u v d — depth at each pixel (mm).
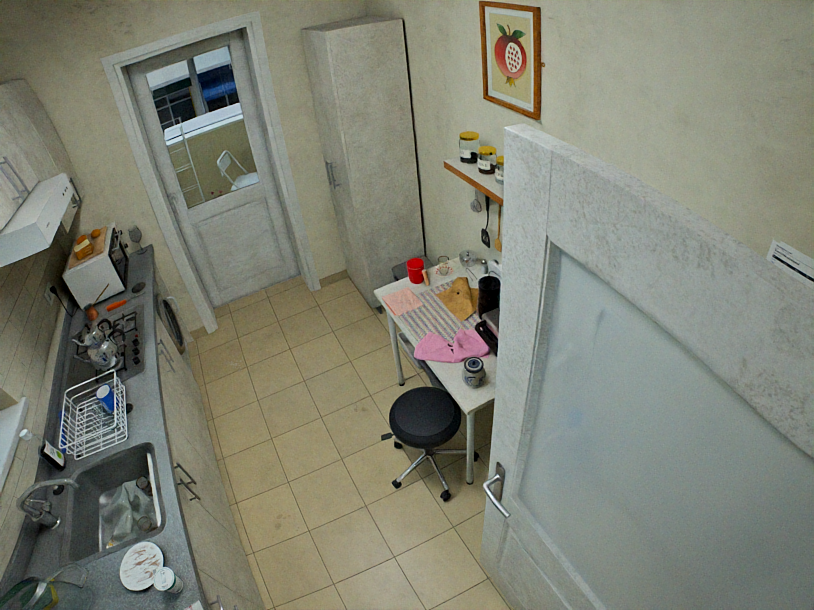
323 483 2393
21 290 1760
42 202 1444
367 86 2378
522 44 1553
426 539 2110
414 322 2213
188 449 1947
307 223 3321
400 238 3098
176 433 1868
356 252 3145
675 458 1621
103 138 2229
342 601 1872
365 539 2129
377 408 2763
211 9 2133
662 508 1779
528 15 1443
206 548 1490
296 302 3586
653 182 1308
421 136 2662
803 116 788
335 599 1880
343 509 2266
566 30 1334
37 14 1764
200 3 2080
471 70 1938
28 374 1598
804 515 1098
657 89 1130
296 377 2997
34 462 1418
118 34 1955
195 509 1615
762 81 833
